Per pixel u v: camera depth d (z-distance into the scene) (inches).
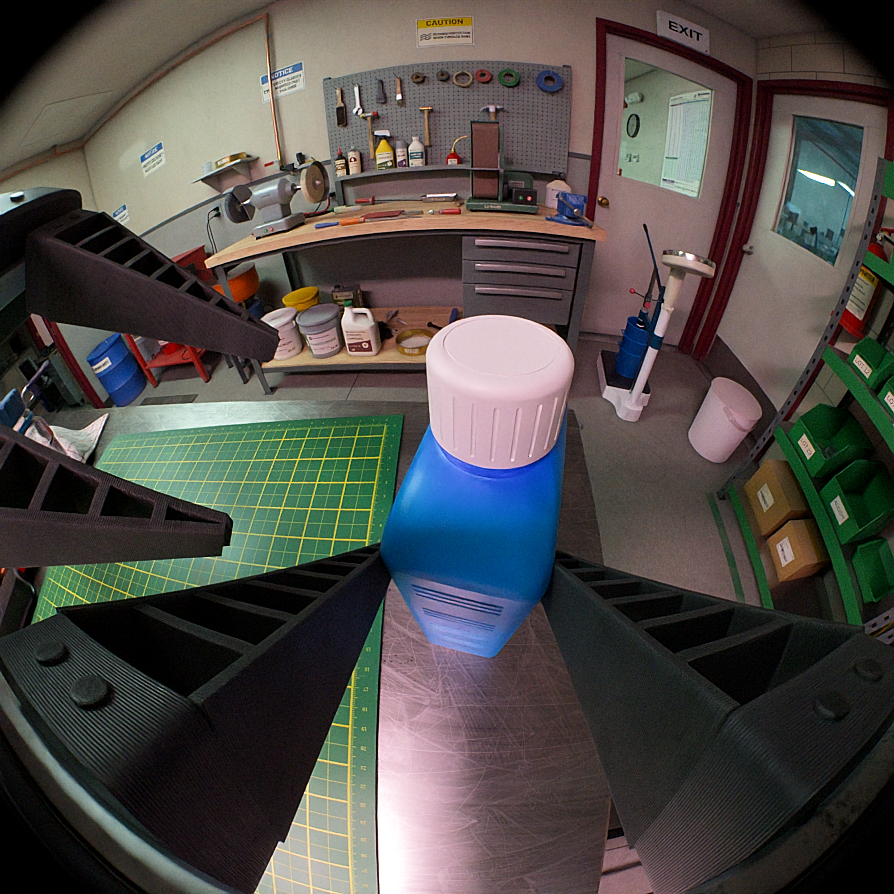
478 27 27.03
